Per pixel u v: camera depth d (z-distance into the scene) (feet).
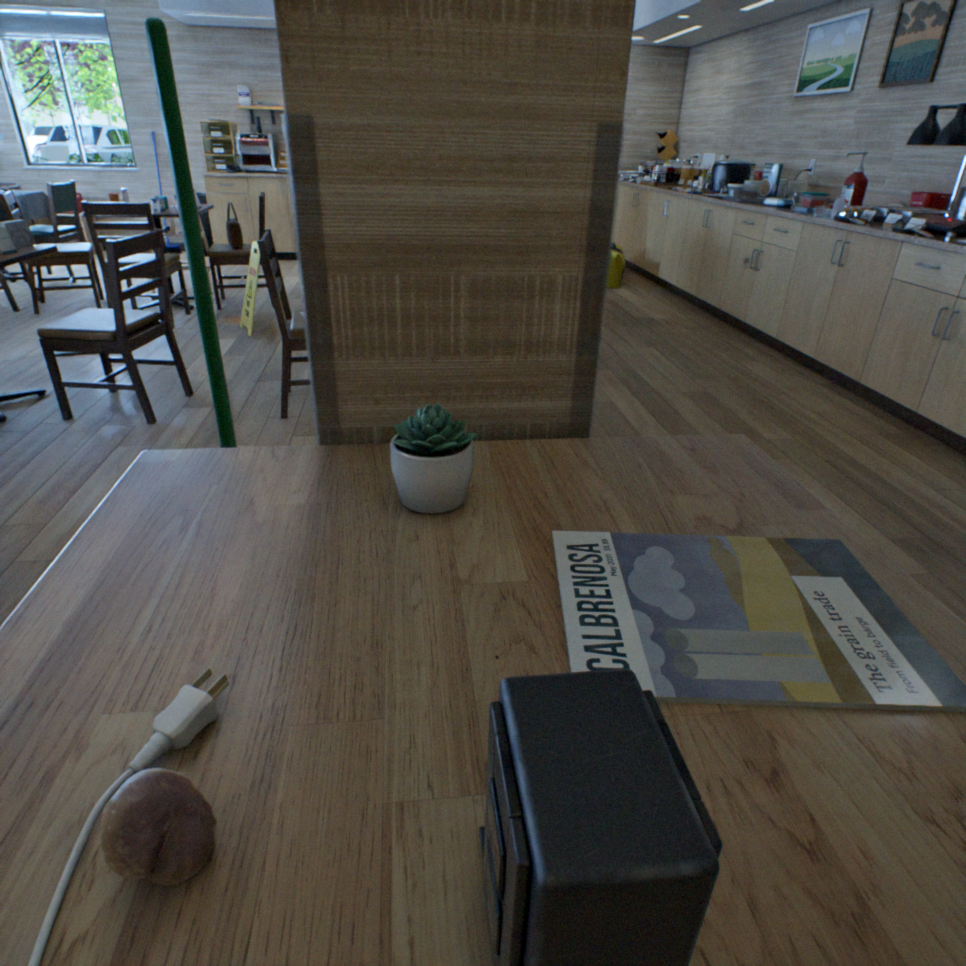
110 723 1.338
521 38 2.091
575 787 0.748
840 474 9.463
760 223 15.162
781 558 1.906
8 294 16.474
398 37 2.051
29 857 1.088
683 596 1.734
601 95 2.194
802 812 1.196
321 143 2.162
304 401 11.567
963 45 12.841
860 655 1.548
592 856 0.676
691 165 24.844
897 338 11.092
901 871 1.102
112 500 2.146
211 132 22.502
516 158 2.253
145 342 10.453
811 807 1.205
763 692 1.435
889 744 1.338
